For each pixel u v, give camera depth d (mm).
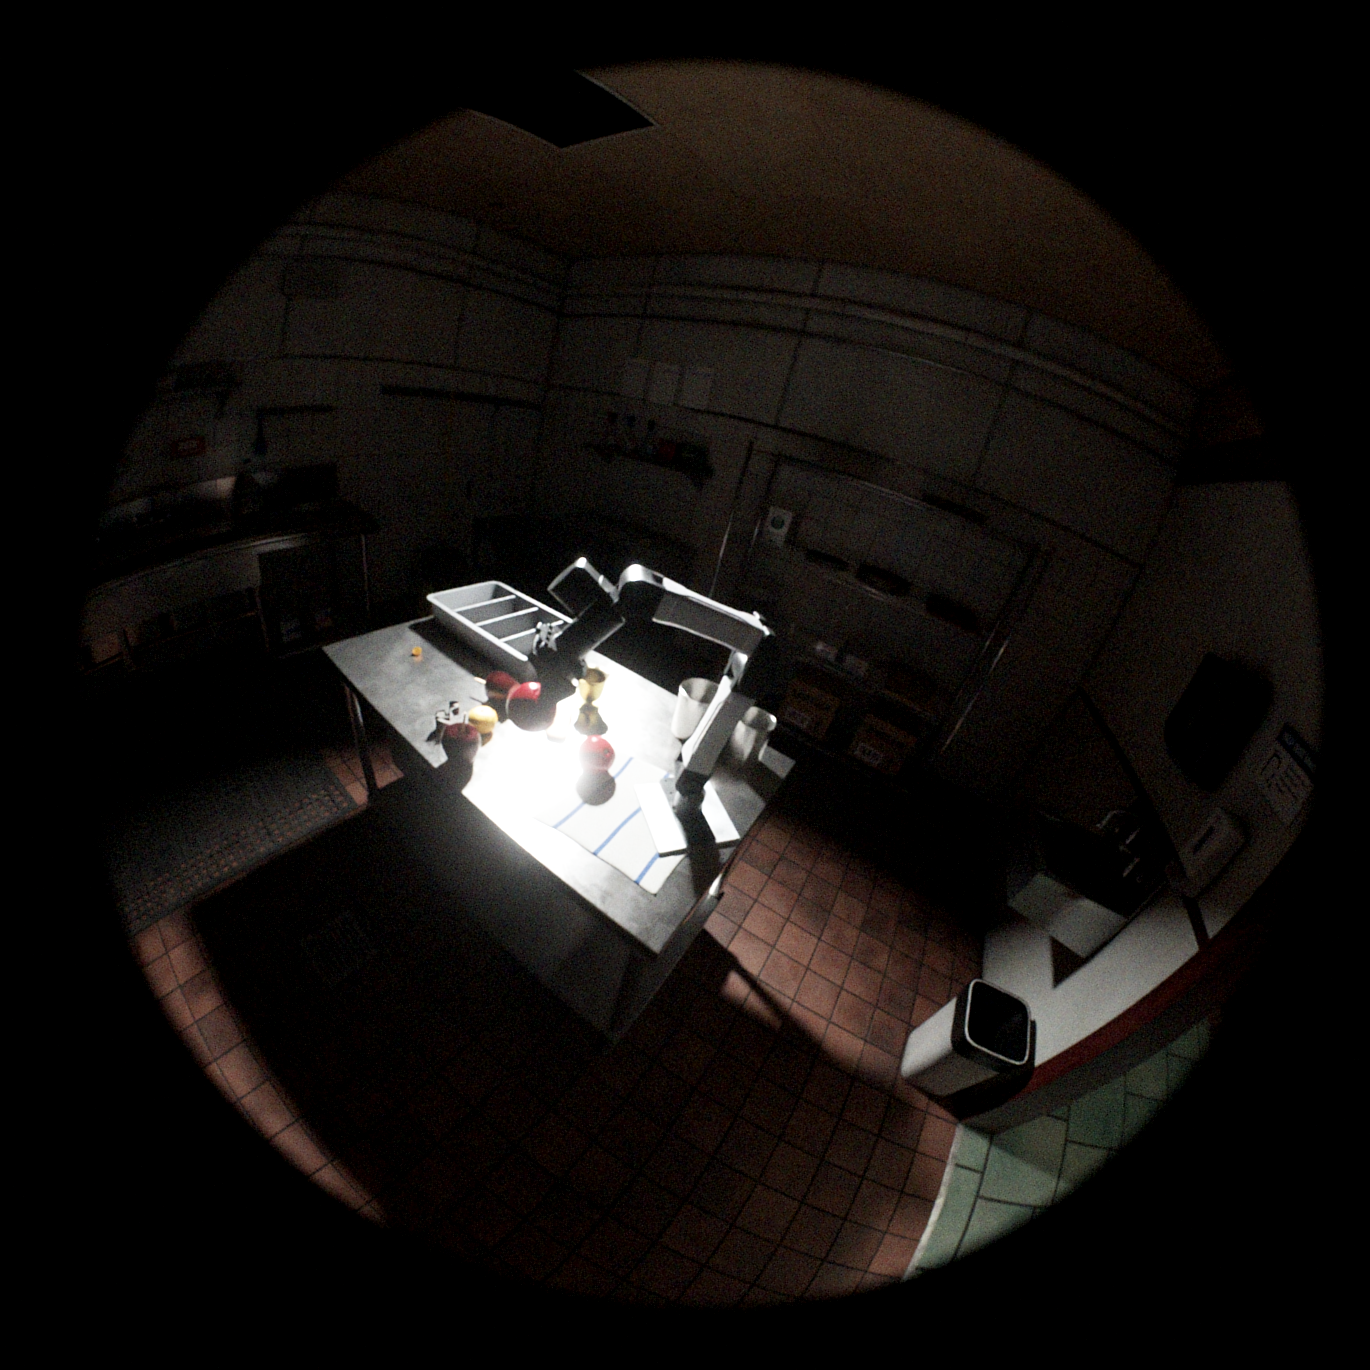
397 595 3054
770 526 2502
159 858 1025
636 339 2765
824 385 2317
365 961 1166
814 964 1606
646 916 734
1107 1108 1010
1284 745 583
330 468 2181
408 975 1188
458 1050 1047
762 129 943
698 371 2643
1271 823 556
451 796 966
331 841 1484
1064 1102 830
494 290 2388
